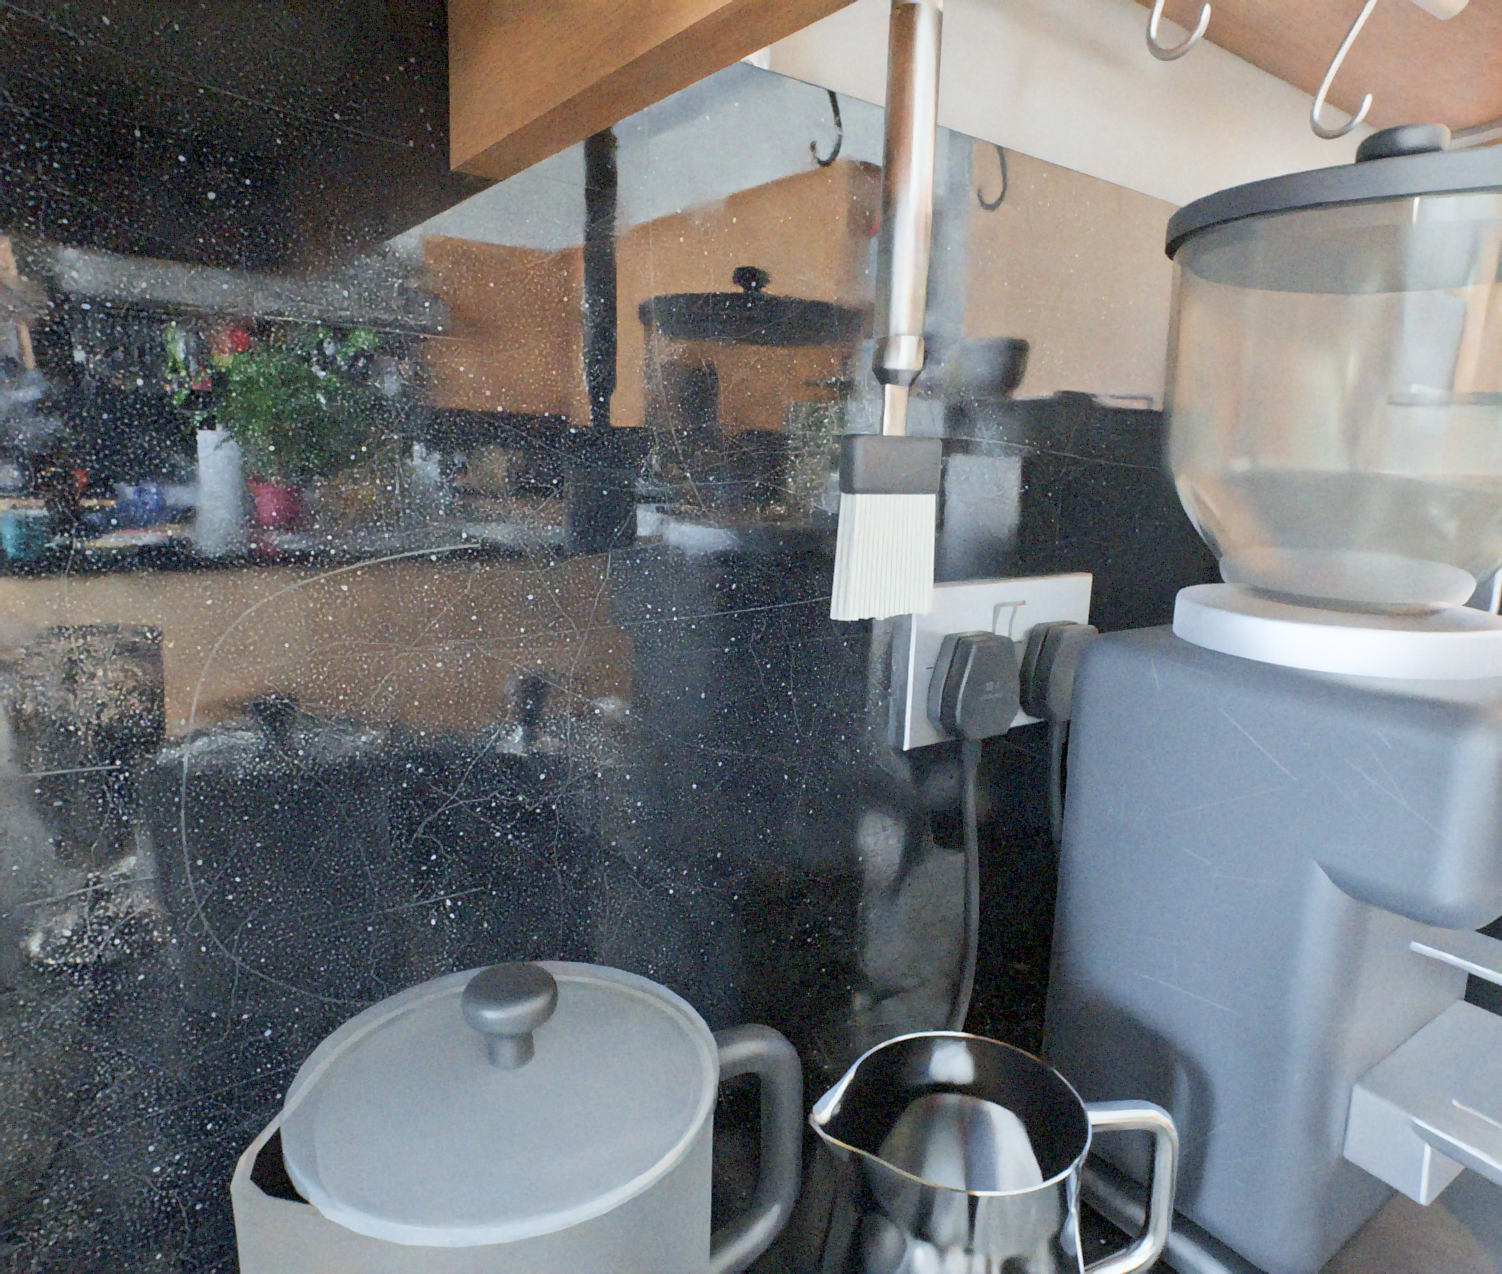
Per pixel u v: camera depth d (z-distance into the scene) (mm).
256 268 301
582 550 383
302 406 315
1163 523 626
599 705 399
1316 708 304
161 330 289
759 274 412
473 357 346
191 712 310
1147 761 352
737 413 417
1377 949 316
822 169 422
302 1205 192
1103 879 371
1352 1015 314
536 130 284
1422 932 341
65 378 277
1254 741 320
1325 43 605
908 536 333
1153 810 352
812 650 465
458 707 364
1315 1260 329
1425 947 332
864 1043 500
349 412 324
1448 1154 303
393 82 315
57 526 282
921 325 315
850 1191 285
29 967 297
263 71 294
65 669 288
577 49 250
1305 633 317
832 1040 501
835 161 426
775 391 427
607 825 411
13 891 291
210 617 309
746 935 469
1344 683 304
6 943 293
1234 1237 340
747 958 472
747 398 418
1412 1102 315
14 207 267
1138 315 574
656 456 396
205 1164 336
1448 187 269
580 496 379
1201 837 337
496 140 297
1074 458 560
